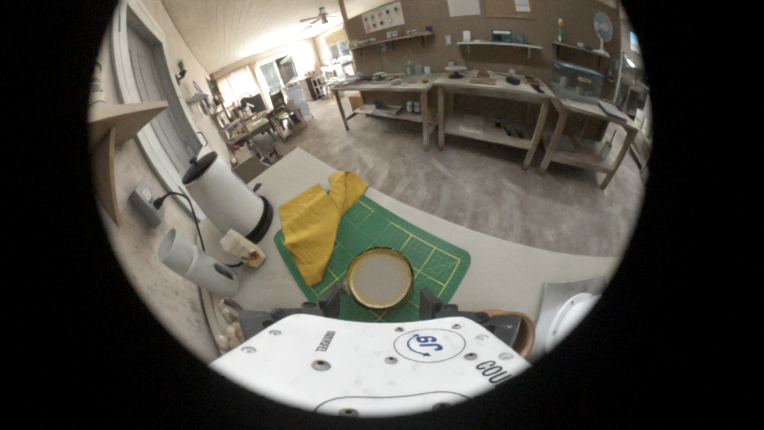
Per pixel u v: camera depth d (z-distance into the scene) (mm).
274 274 207
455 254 193
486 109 1588
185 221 263
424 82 1480
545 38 748
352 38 2299
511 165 1198
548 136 985
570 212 510
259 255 223
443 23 1403
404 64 2016
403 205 314
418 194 1302
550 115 1028
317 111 4030
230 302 99
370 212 314
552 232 517
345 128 2654
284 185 449
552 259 94
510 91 898
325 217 310
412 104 2093
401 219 283
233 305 99
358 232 278
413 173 1531
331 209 320
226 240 181
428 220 268
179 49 845
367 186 382
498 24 1031
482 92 1109
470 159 1462
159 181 217
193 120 860
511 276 119
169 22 502
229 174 269
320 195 374
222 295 123
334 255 241
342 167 1870
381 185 1499
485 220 893
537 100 793
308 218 316
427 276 177
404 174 1551
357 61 2505
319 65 7403
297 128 3114
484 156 1428
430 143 1866
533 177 974
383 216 299
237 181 287
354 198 354
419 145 1888
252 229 274
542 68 914
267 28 2898
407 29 1706
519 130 1208
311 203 352
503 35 990
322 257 231
